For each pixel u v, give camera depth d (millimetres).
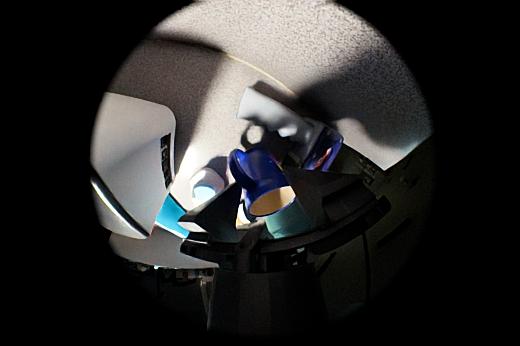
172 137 86
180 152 120
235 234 76
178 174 140
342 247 2624
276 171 119
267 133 162
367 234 1868
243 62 79
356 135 116
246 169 134
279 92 122
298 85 95
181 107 86
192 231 52
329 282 1038
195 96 86
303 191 60
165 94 64
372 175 6809
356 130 102
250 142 161
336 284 816
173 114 77
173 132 85
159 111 53
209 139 131
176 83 63
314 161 157
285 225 199
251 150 162
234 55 67
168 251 178
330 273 1416
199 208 57
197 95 87
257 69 90
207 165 156
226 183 200
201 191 129
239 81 96
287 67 67
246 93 83
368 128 71
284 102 135
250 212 120
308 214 64
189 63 55
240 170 94
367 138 92
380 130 53
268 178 107
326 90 71
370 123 61
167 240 211
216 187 172
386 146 61
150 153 50
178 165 131
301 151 164
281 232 189
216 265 247
